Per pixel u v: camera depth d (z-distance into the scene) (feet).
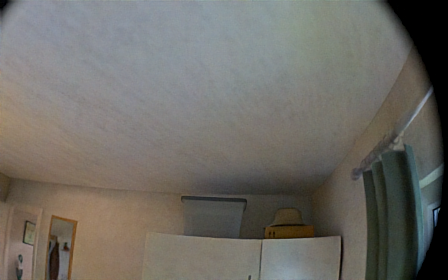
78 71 2.013
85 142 3.621
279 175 4.174
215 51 1.750
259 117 2.565
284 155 3.385
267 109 2.405
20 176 7.138
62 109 2.688
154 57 1.861
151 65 1.957
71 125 3.094
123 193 6.253
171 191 5.883
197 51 1.769
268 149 3.265
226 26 1.494
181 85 2.200
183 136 3.169
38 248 6.065
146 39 1.665
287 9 1.242
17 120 2.985
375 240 1.336
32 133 3.431
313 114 2.343
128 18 1.451
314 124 2.518
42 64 1.850
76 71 2.011
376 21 1.018
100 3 1.282
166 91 2.304
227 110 2.518
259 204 5.384
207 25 1.505
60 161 4.708
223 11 1.366
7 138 3.737
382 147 1.437
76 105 2.600
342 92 1.902
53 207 6.593
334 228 3.420
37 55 1.712
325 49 1.487
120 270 5.341
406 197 1.067
